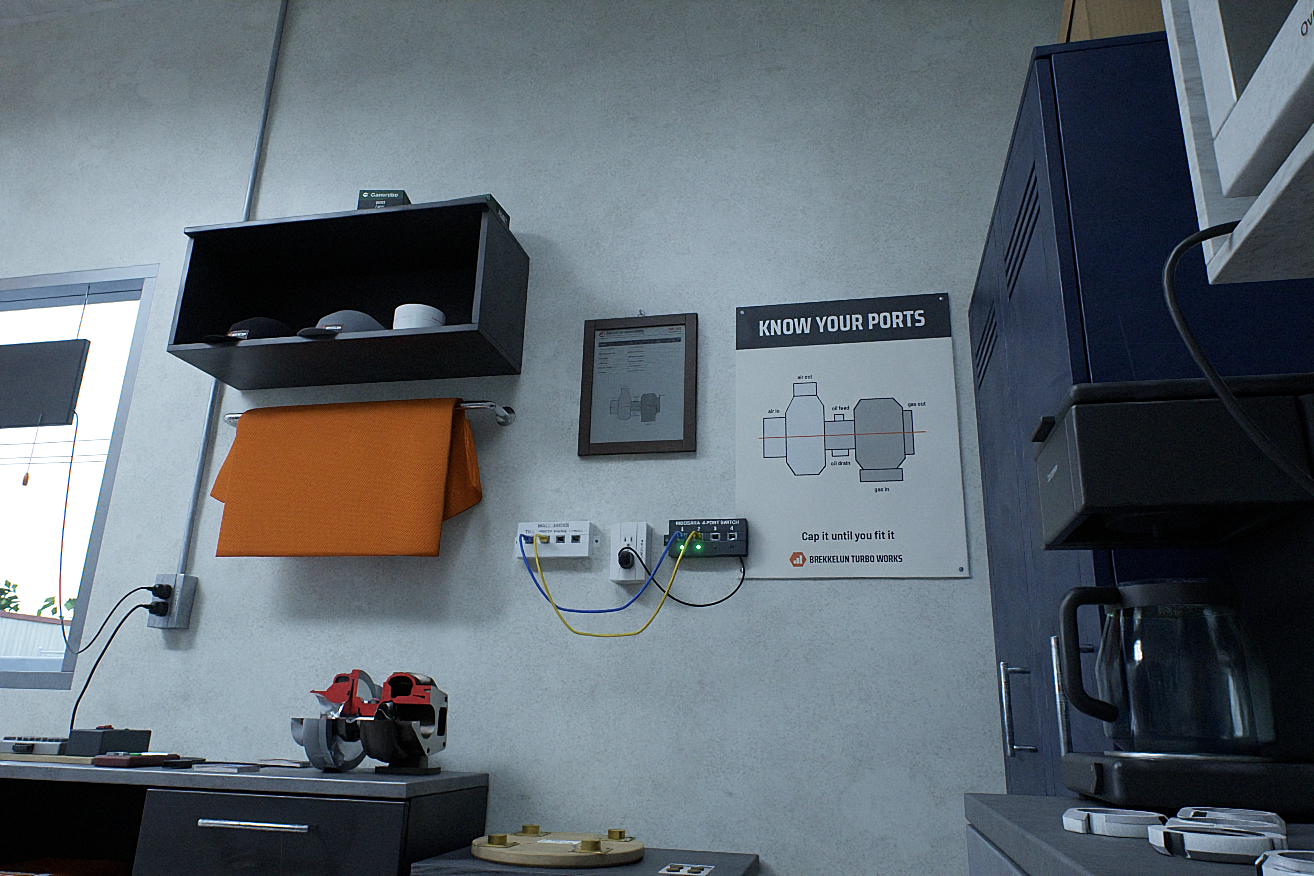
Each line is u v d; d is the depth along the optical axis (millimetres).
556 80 2311
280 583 2060
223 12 2652
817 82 2141
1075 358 1025
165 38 2673
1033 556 1280
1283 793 655
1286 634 767
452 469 1968
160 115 2584
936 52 2095
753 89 2174
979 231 1943
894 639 1737
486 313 1895
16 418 2378
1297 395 741
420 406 1983
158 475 2220
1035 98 1149
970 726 1664
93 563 2186
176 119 2565
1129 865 417
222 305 2171
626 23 2316
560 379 2057
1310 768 658
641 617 1856
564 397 2042
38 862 1852
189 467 2207
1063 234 1071
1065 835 533
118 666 2088
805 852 1662
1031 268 1216
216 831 1544
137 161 2550
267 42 2577
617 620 1865
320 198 2366
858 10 2175
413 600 1977
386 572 2010
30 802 1912
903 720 1691
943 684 1695
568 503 1965
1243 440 731
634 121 2222
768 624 1797
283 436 2030
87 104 2663
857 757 1690
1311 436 723
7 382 2421
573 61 2317
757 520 1857
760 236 2054
